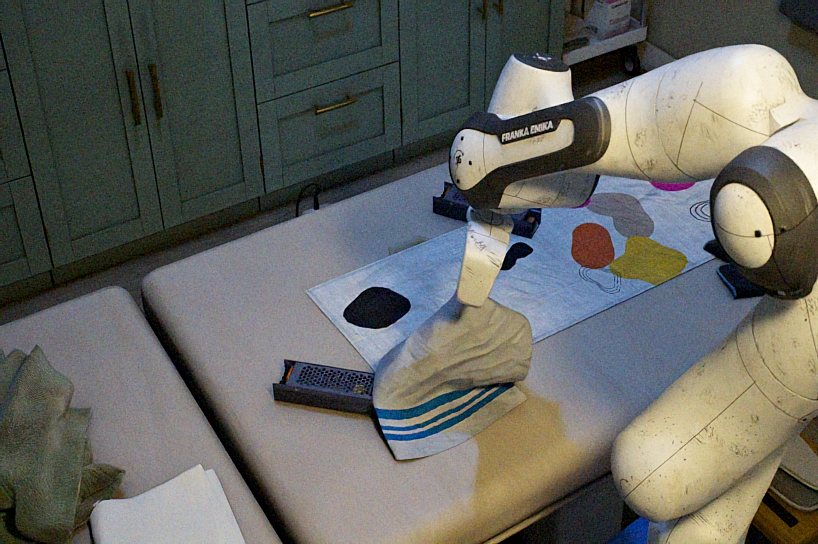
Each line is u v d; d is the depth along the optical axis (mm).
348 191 3320
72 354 1697
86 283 2976
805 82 3322
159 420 1591
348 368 1677
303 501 1479
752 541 2326
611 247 1912
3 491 1376
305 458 1536
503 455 1543
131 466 1523
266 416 1598
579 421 1594
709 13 3584
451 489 1495
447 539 1466
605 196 2030
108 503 1445
